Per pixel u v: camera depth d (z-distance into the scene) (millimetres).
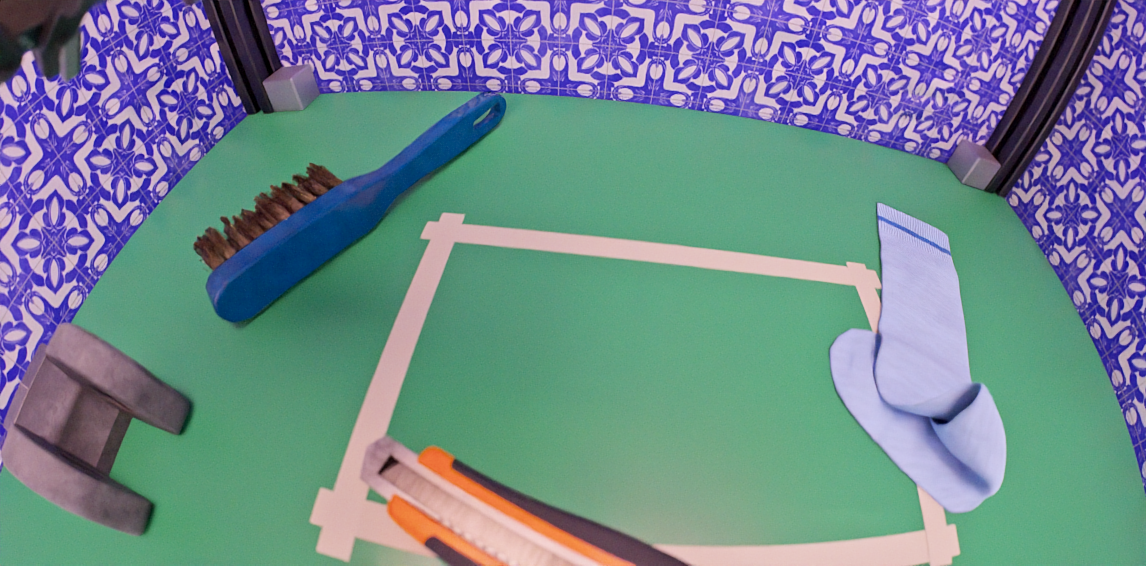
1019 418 163
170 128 259
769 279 226
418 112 338
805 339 200
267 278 191
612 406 176
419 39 327
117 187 215
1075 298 222
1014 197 303
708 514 146
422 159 255
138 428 147
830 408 175
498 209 256
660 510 148
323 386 175
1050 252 255
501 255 231
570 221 251
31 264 143
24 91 113
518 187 271
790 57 303
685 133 327
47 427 103
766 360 192
